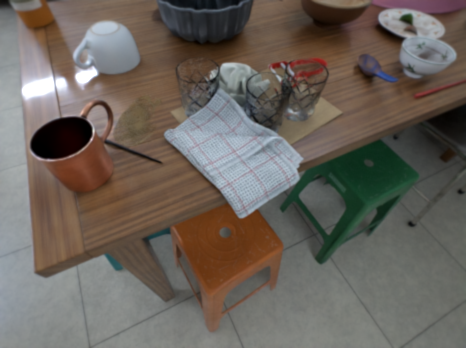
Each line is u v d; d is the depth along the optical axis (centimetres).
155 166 45.9
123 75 60.3
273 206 126.7
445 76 63.3
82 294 102.5
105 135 45.7
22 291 102.6
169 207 41.5
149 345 93.7
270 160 45.8
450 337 97.5
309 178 97.7
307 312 101.0
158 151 47.9
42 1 68.7
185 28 62.7
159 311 99.9
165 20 66.4
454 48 70.7
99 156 40.1
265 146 47.4
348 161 86.1
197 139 46.9
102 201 41.8
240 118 49.1
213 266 65.8
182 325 97.4
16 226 117.6
